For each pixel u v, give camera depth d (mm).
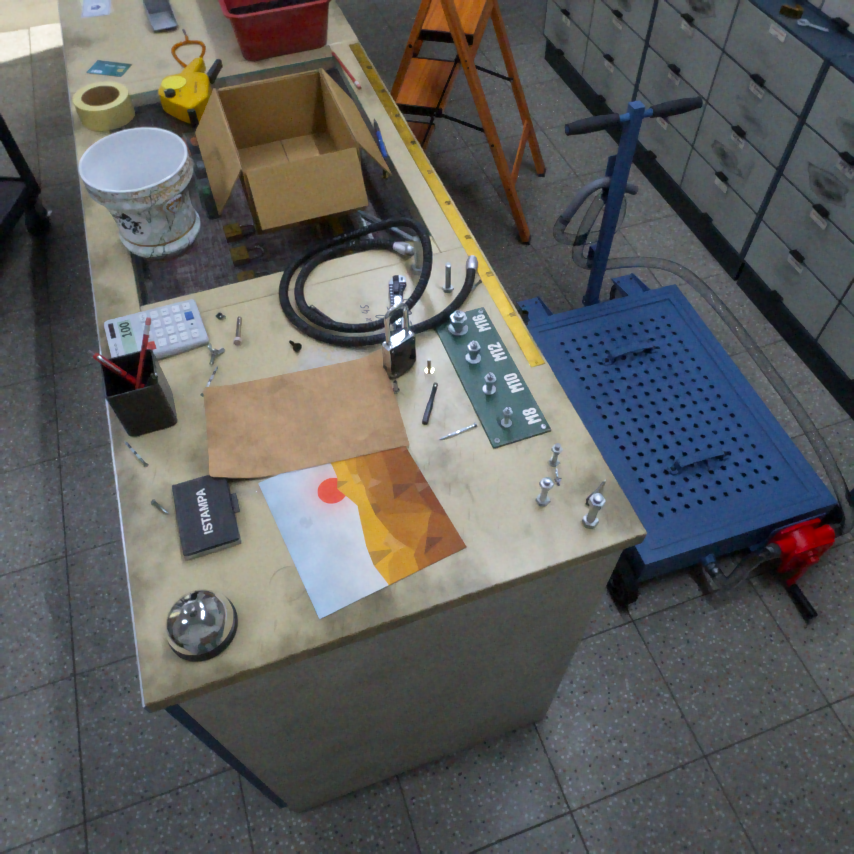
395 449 1035
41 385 2295
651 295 2232
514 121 3093
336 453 1031
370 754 1397
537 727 1689
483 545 950
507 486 1000
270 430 1058
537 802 1599
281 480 1008
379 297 1213
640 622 1829
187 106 1476
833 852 1538
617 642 1801
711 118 2367
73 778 1639
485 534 959
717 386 2032
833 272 2061
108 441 2168
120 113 1489
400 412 1075
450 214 1331
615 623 1829
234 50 1678
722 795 1603
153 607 906
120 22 1760
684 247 2626
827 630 1812
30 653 1804
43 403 2254
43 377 2312
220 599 874
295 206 1236
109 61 1655
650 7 2504
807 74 1954
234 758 1120
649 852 1541
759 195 2256
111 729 1698
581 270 2564
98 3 1810
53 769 1650
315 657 900
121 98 1488
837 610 1841
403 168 1414
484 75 3305
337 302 1207
